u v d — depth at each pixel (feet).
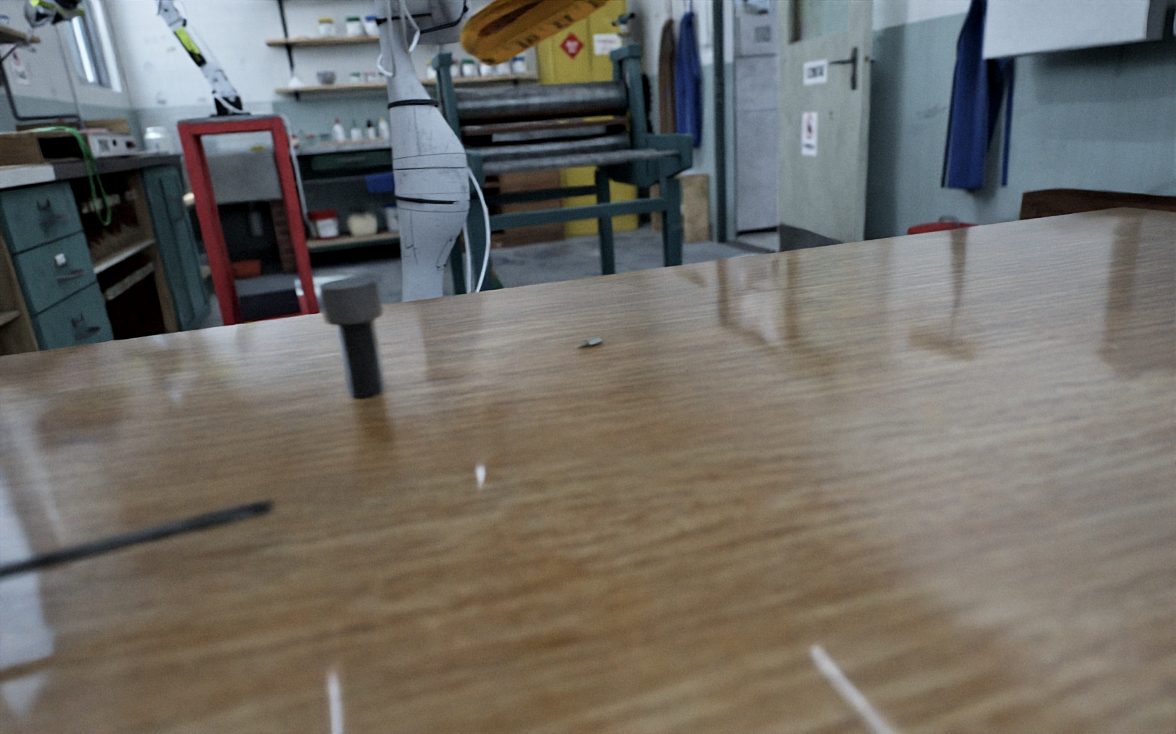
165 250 9.647
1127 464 0.923
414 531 0.889
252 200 15.621
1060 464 0.935
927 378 1.248
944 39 9.292
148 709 0.638
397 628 0.718
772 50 16.008
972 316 1.573
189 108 16.435
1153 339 1.357
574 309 1.874
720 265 2.272
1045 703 0.576
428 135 2.868
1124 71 7.216
